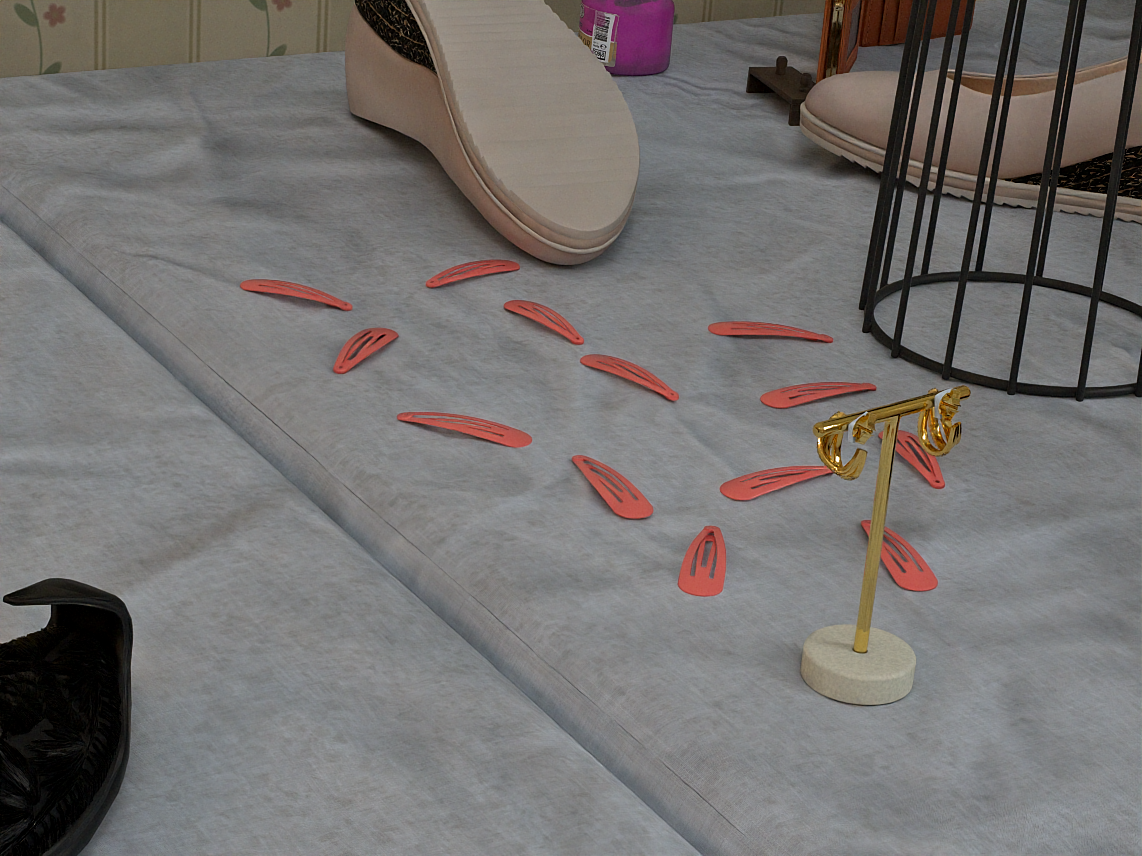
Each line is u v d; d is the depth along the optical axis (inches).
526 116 41.57
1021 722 28.16
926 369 38.08
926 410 28.06
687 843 25.86
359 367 36.36
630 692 28.25
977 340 39.39
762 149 47.98
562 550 31.27
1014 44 40.24
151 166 44.14
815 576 31.16
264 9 54.28
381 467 33.35
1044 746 27.70
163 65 50.36
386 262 40.47
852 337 38.99
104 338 36.60
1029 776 27.08
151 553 30.34
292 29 54.83
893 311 40.20
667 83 51.86
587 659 28.90
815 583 30.98
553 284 40.31
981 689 28.99
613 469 33.36
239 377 36.06
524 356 37.24
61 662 25.17
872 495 33.57
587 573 30.80
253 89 49.03
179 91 48.47
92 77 48.88
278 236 41.21
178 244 40.59
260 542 30.83
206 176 43.97
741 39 55.93
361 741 26.82
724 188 45.52
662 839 25.53
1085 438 35.95
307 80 50.00
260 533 31.07
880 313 40.07
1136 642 30.29
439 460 33.66
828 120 46.44
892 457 27.68
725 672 28.72
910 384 37.40
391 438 34.09
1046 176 36.03
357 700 27.49
